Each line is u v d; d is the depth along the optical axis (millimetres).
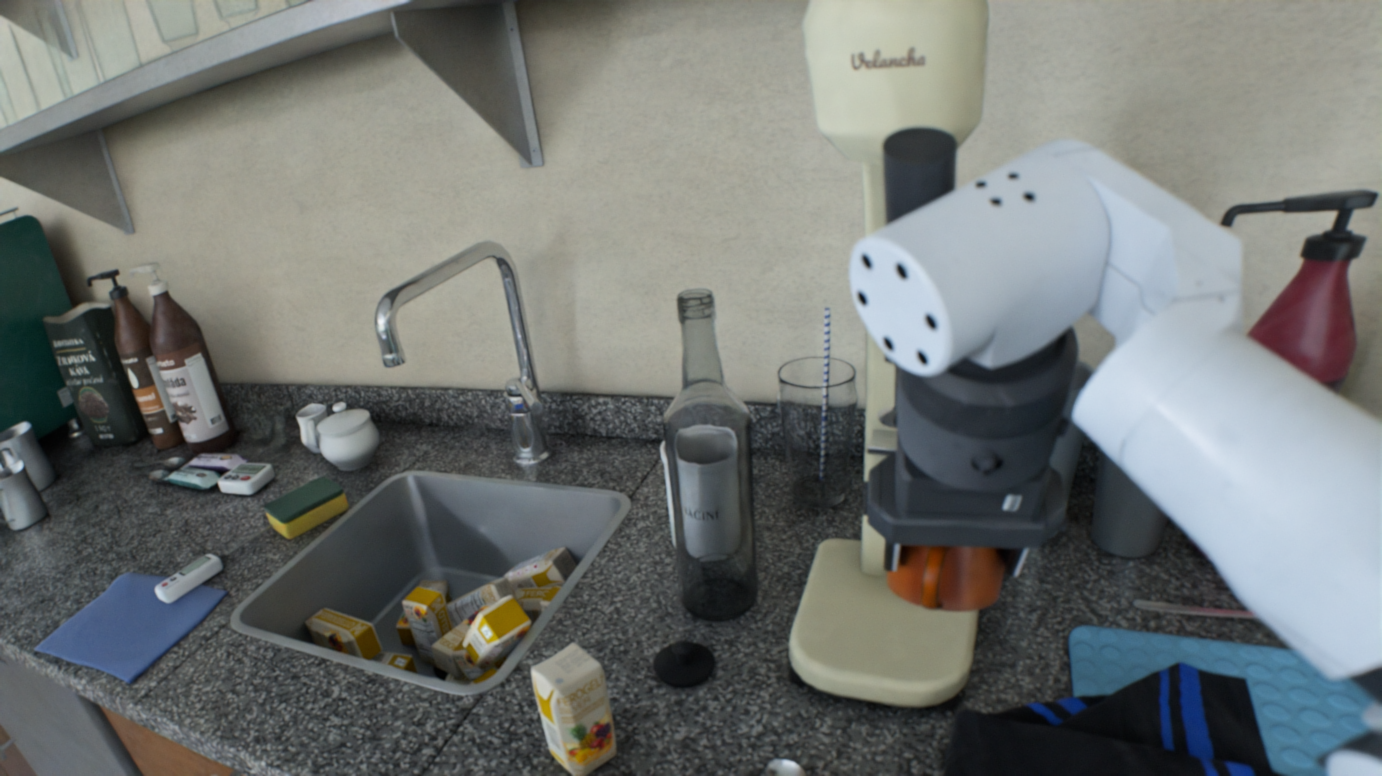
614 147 900
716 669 684
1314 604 211
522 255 1038
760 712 630
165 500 1212
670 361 1015
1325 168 578
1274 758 468
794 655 639
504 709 692
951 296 287
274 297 1299
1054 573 688
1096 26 606
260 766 687
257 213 1220
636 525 904
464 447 1165
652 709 659
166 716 760
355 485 1126
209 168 1218
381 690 743
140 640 882
